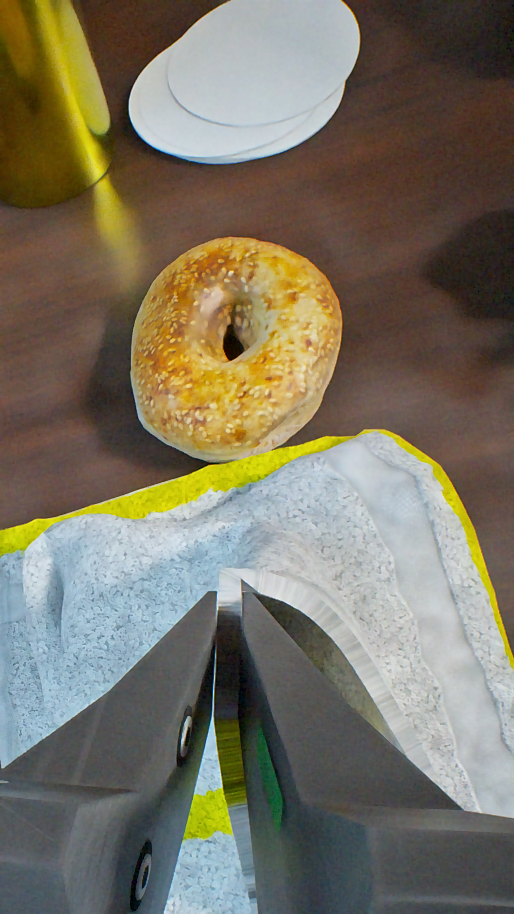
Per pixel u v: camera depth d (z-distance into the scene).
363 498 0.226
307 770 0.072
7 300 0.336
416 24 0.297
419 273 0.271
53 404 0.314
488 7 0.286
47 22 0.253
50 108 0.287
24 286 0.335
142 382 0.273
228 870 0.217
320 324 0.249
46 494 0.305
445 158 0.277
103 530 0.241
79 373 0.314
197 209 0.313
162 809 0.086
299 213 0.295
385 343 0.270
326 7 0.306
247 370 0.253
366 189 0.287
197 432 0.262
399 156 0.285
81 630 0.235
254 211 0.303
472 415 0.252
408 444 0.238
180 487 0.272
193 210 0.314
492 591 0.223
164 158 0.326
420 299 0.268
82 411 0.309
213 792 0.222
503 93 0.275
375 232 0.281
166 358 0.266
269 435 0.265
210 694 0.111
